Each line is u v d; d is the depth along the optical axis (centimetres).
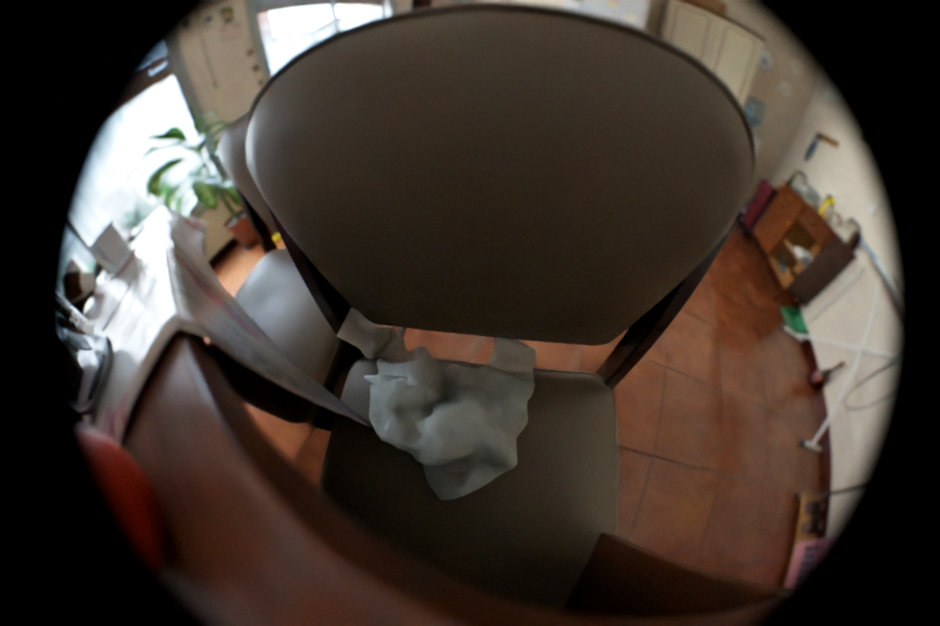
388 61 6.8
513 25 5.5
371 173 11.8
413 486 26.4
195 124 52.7
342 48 6.1
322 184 12.4
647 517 51.0
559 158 10.2
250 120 8.4
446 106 8.5
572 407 31.9
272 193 13.3
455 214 14.4
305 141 9.7
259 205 44.4
